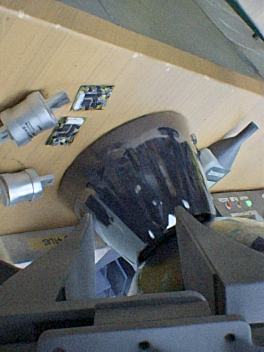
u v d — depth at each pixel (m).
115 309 0.121
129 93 0.411
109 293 0.755
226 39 0.764
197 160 0.476
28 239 0.518
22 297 0.129
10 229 0.502
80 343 0.109
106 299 0.124
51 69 0.336
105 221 0.454
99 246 0.577
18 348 0.119
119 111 0.426
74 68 0.347
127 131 0.442
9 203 0.398
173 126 0.464
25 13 0.287
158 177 0.438
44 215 0.517
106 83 0.382
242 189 0.845
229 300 0.127
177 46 0.535
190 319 0.111
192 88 0.461
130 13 0.504
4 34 0.289
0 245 0.492
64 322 0.123
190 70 0.437
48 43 0.314
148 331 0.109
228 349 0.110
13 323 0.121
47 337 0.109
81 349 0.110
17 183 0.399
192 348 0.110
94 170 0.444
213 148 0.593
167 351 0.110
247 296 0.127
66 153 0.437
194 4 0.796
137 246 0.443
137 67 0.387
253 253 0.145
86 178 0.449
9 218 0.482
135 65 0.383
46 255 0.158
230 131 0.599
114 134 0.441
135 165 0.438
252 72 0.714
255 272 0.132
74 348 0.110
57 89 0.357
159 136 0.450
